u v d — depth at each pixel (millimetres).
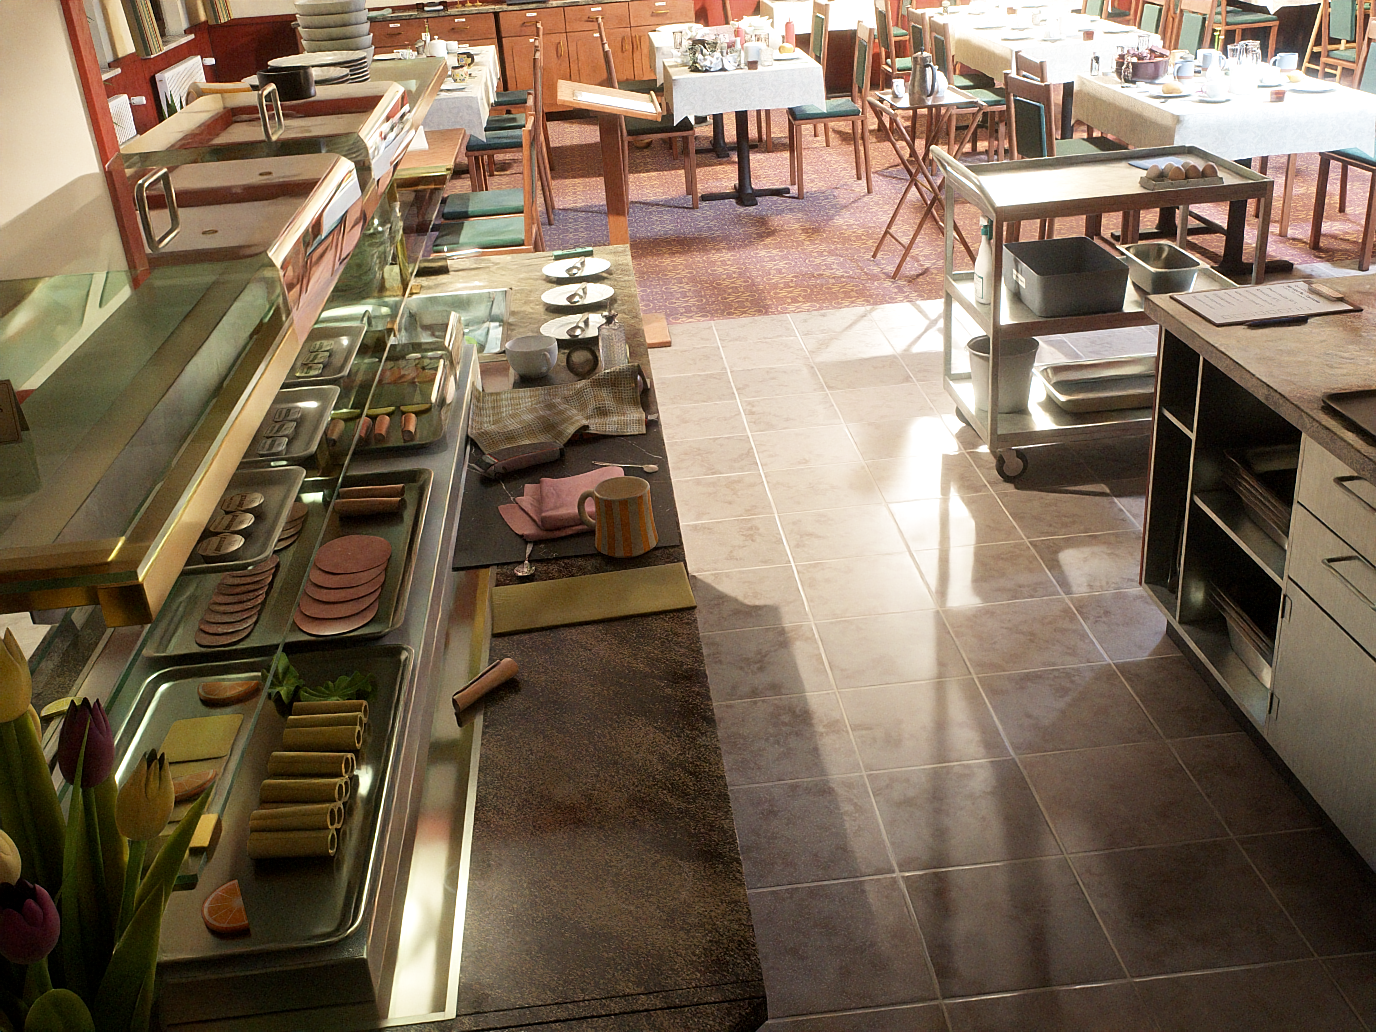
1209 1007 2351
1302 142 5609
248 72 11034
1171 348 3131
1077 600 3610
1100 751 3015
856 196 7923
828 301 6136
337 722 1542
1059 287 4104
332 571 1912
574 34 10664
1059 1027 2333
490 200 6283
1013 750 3040
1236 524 2915
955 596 3673
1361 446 2308
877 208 7628
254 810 1444
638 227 7622
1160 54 6220
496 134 7844
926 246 6846
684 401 5134
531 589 1948
